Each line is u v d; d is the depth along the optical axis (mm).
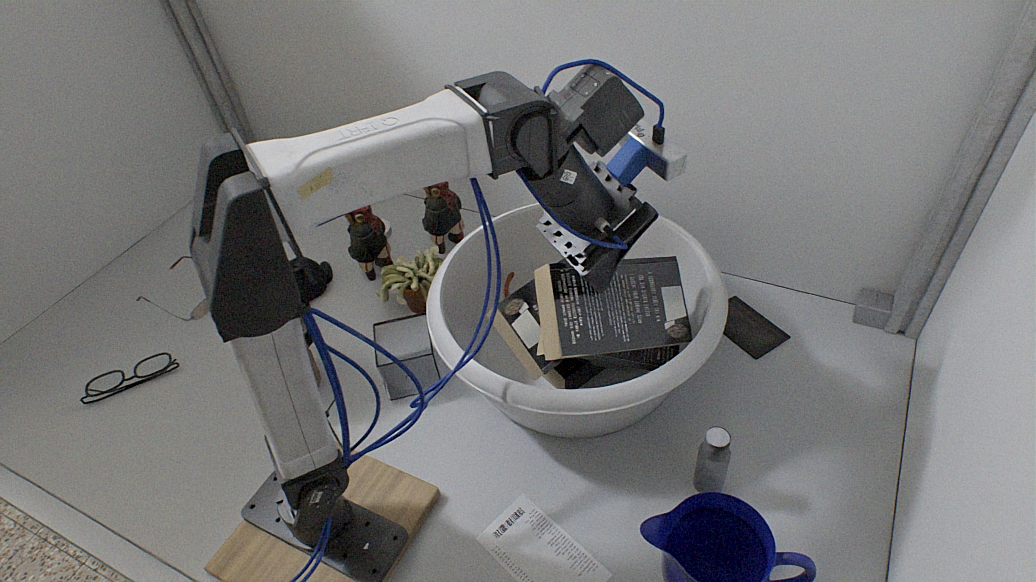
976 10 649
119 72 1117
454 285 887
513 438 840
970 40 668
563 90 586
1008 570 400
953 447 581
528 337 811
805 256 926
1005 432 470
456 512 776
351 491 790
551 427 788
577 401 701
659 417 840
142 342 1034
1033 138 625
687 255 869
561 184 594
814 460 777
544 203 583
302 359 566
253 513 772
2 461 898
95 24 1065
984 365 562
